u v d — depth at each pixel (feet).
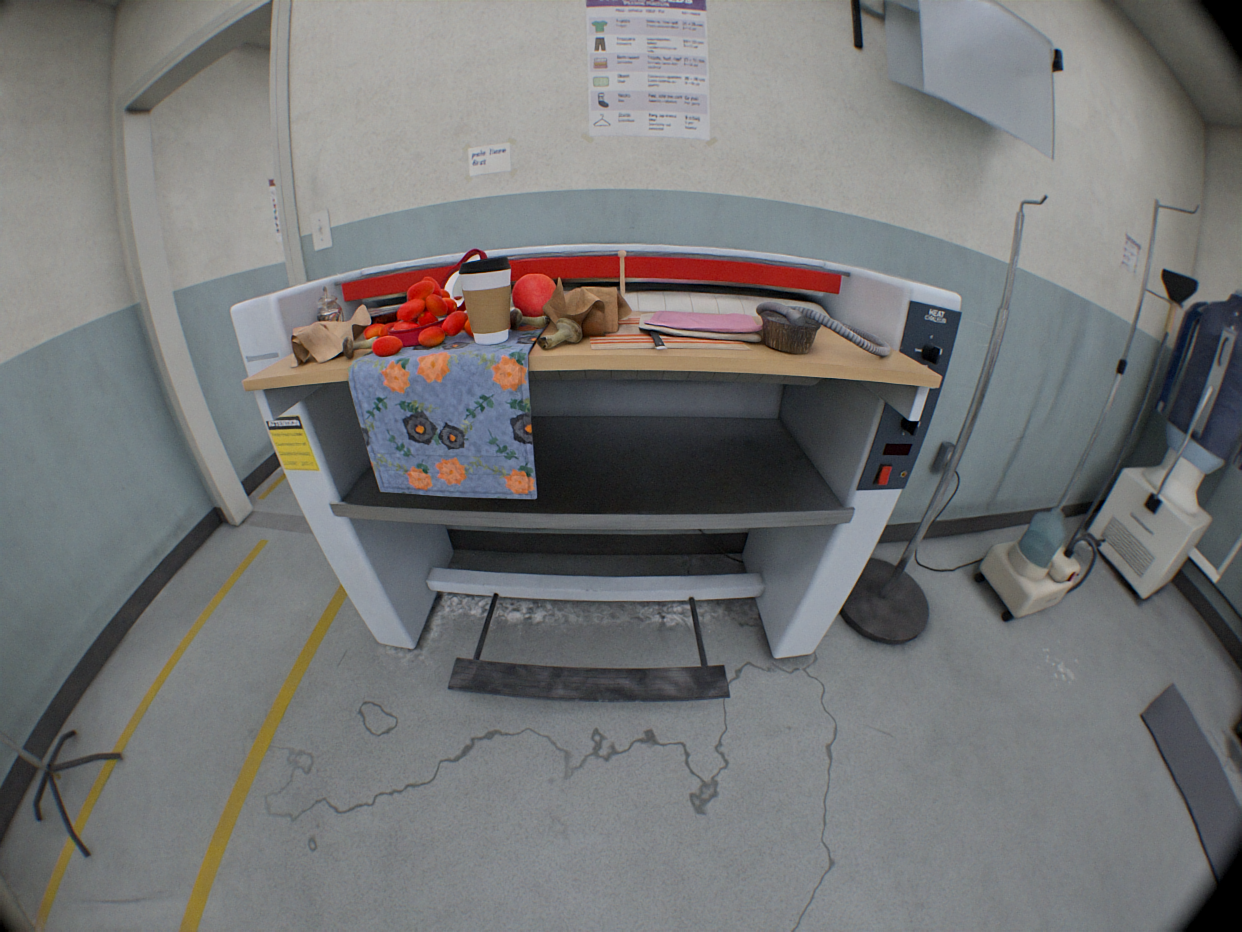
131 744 1.713
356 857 1.729
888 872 1.448
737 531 4.561
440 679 3.287
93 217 1.982
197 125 3.079
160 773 1.644
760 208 2.771
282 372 1.576
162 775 1.639
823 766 2.383
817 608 2.840
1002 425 3.599
